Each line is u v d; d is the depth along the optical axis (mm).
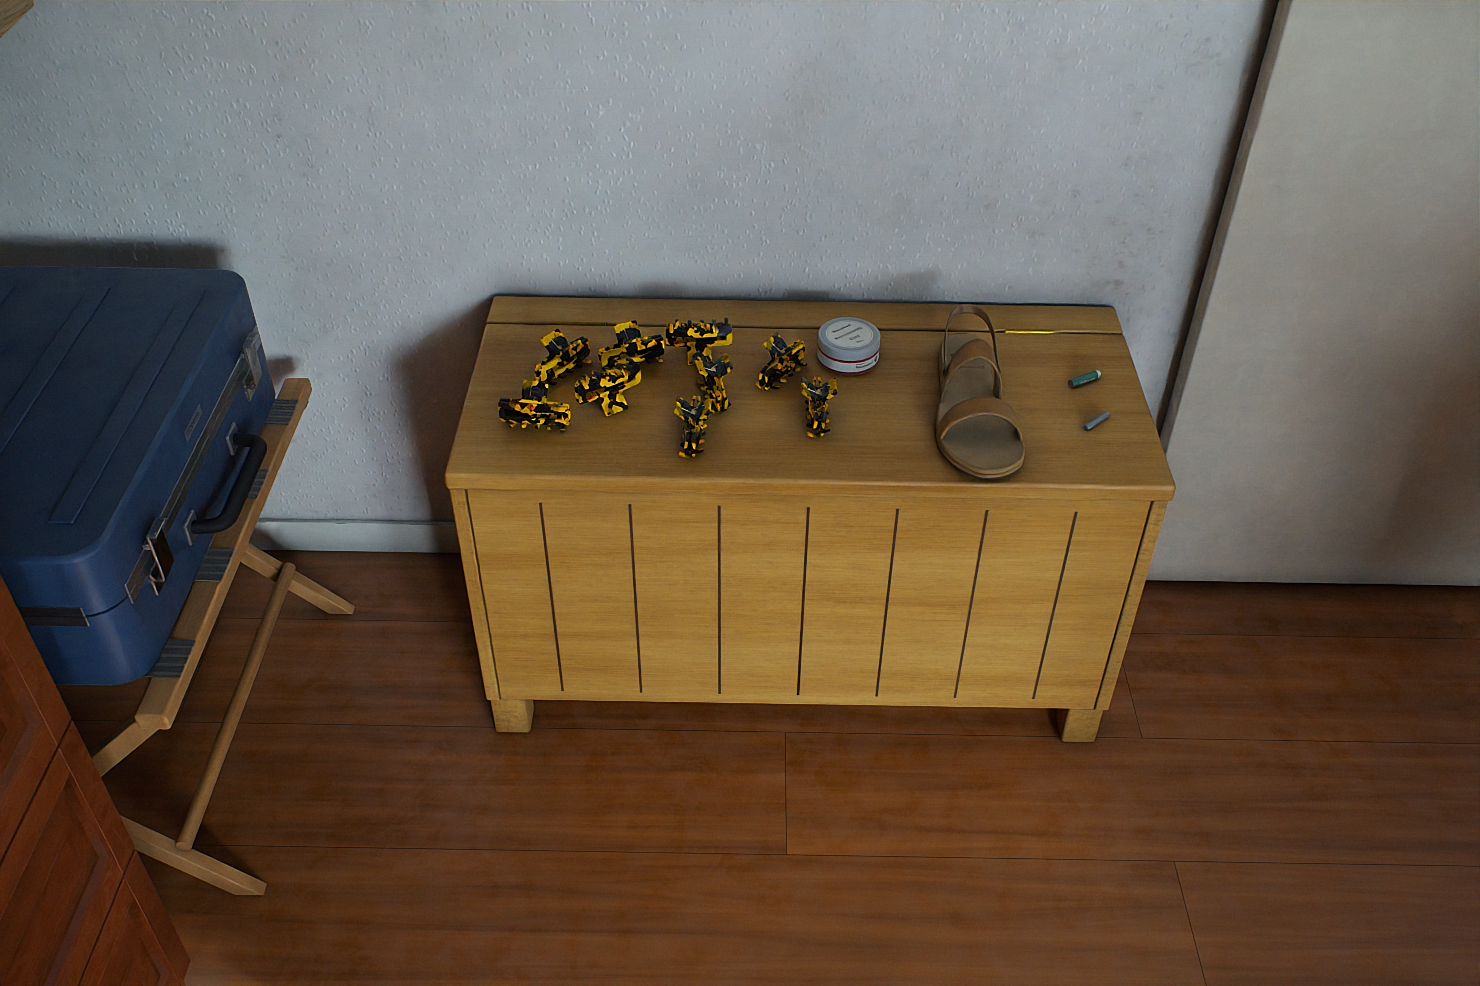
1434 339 1726
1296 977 1549
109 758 1406
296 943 1563
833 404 1583
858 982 1537
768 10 1508
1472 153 1556
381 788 1727
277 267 1733
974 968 1552
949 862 1657
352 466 1951
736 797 1724
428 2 1505
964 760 1773
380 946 1562
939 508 1523
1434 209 1604
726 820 1698
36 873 1153
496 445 1518
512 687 1732
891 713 1831
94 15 1519
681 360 1644
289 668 1875
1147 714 1835
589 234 1697
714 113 1589
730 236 1697
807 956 1560
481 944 1566
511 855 1656
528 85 1568
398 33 1529
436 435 1912
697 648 1680
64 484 1310
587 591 1616
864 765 1765
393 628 1934
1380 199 1596
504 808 1707
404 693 1845
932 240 1698
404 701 1834
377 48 1541
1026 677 1709
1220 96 1569
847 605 1627
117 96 1582
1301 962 1563
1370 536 1951
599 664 1701
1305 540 1958
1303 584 2027
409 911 1596
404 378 1847
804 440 1532
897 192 1654
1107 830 1695
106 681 1340
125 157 1633
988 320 1609
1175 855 1669
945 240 1697
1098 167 1629
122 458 1340
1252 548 1969
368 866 1641
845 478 1484
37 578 1246
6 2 1409
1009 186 1647
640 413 1565
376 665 1882
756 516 1534
